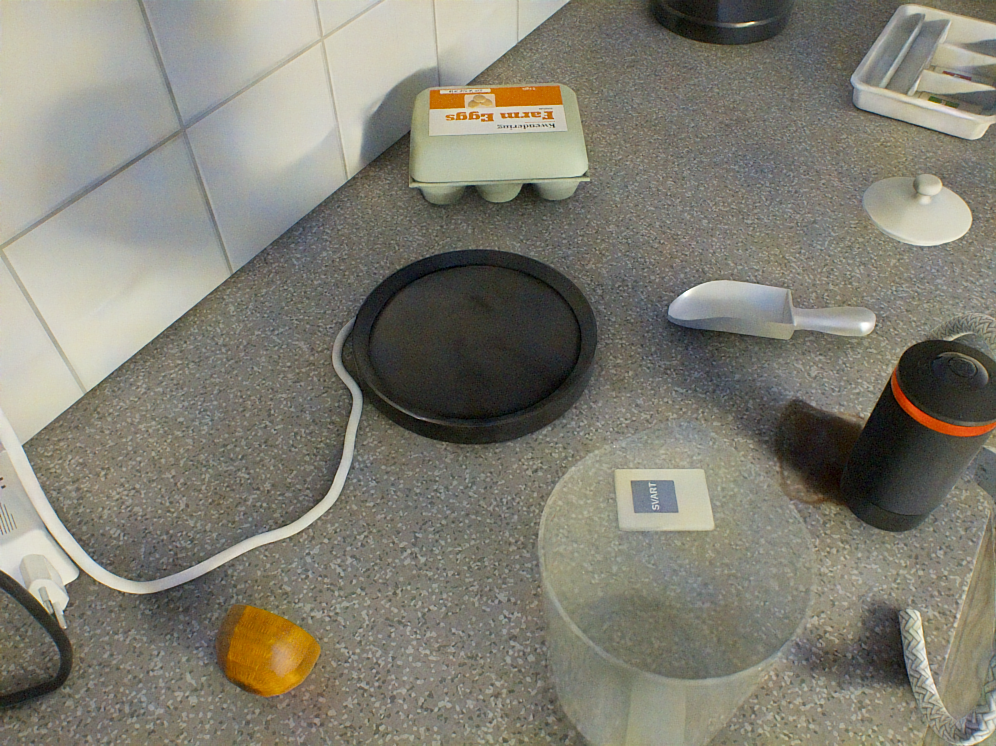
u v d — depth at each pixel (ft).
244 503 1.814
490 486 1.835
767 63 2.993
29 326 1.809
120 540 1.758
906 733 1.485
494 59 3.012
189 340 2.134
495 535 1.755
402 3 2.444
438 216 2.449
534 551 1.730
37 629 1.631
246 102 2.082
